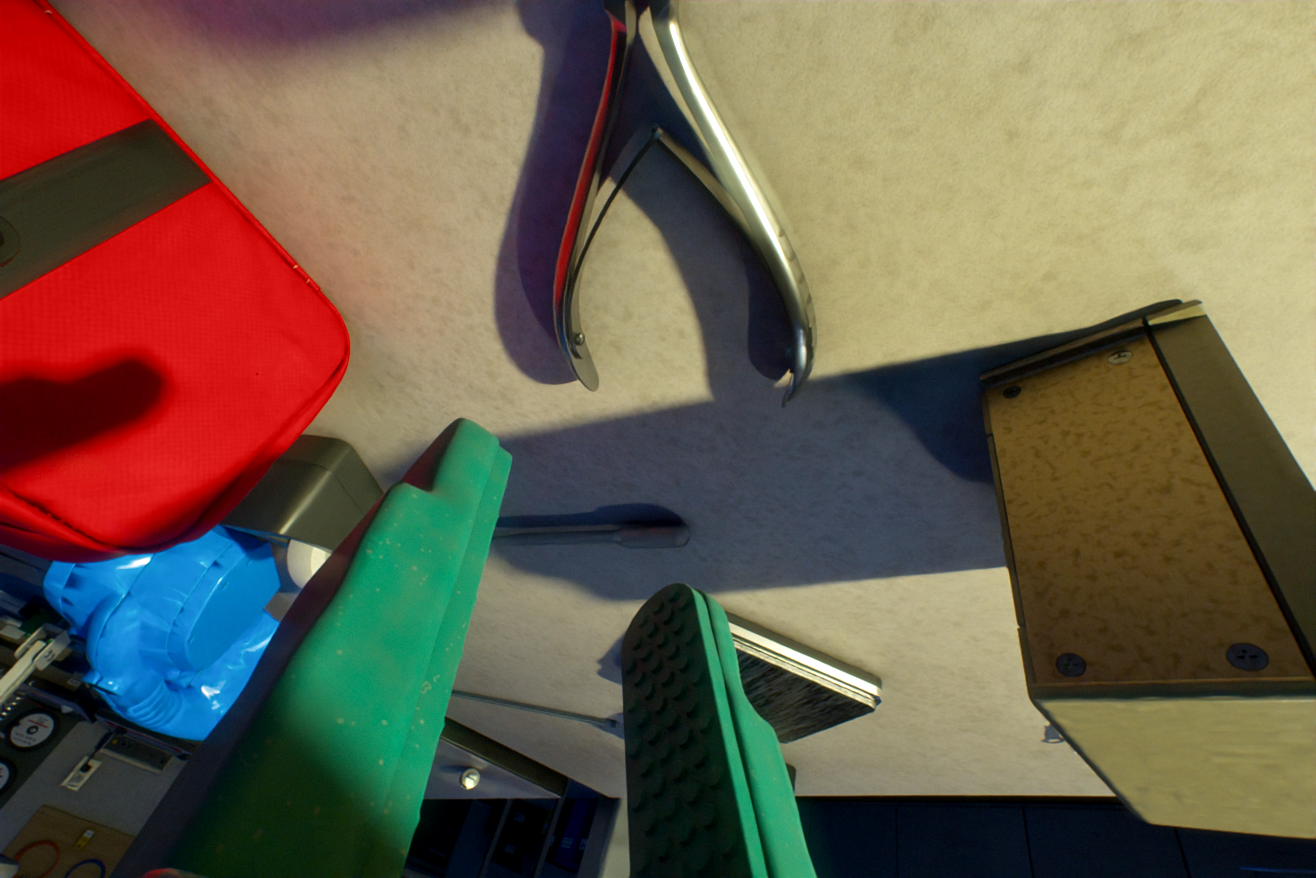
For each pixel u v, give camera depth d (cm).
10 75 18.7
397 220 22.9
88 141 20.1
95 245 19.6
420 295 25.4
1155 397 16.4
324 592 5.9
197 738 56.2
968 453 23.3
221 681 57.1
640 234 20.5
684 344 23.4
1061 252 17.2
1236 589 12.6
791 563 31.9
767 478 27.6
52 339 18.5
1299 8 12.6
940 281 18.7
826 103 16.1
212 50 20.0
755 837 7.3
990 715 37.7
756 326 21.8
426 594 6.0
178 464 20.7
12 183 18.2
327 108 20.3
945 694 37.4
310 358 25.4
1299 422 18.9
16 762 248.9
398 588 5.9
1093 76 14.2
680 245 20.4
